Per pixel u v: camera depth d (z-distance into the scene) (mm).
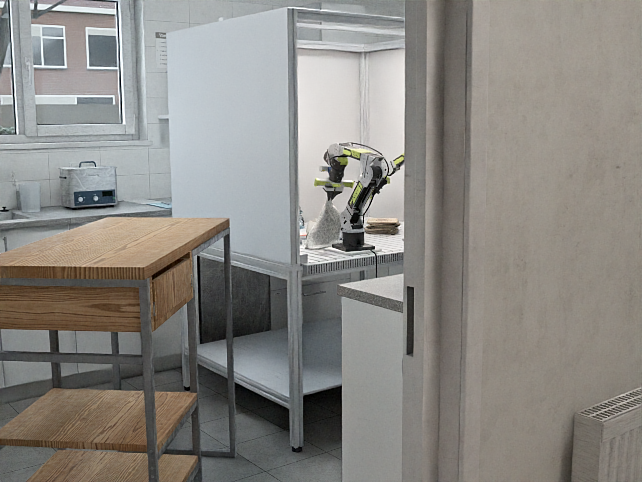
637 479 1700
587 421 1614
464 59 1367
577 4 1535
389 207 4482
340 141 4486
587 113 1594
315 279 4823
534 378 1591
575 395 1685
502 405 1539
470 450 1476
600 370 1732
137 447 2178
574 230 1613
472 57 1357
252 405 3805
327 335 4172
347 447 2256
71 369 3959
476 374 1460
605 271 1698
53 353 2142
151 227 2815
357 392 2193
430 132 1405
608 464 1617
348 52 4446
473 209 1402
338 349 3915
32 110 4345
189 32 3584
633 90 1684
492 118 1425
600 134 1629
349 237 3376
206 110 3527
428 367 1473
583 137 1595
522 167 1490
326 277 4872
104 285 2086
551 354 1615
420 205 1428
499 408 1535
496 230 1467
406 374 1522
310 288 4808
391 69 4354
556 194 1563
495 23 1401
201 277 4339
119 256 2216
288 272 3158
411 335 1519
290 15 2974
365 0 5542
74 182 4155
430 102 1396
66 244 2442
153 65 4646
